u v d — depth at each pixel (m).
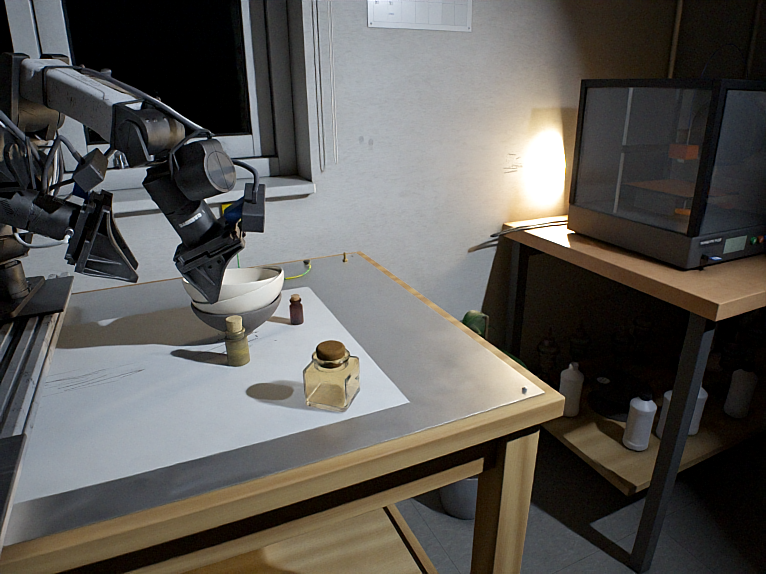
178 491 0.529
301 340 0.854
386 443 0.606
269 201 1.265
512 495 0.748
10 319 0.838
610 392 1.604
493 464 0.735
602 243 1.369
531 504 1.551
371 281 1.115
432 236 1.496
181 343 0.847
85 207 0.676
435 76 1.336
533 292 1.739
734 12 1.713
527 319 1.769
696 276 1.121
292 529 0.619
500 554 0.787
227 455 0.583
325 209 1.333
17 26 1.043
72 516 0.493
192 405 0.677
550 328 1.664
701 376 1.091
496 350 0.819
